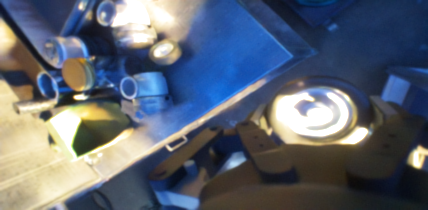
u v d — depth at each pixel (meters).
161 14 0.413
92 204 2.854
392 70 0.877
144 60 0.470
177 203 0.090
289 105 0.139
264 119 0.142
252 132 0.105
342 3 0.846
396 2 0.888
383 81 0.994
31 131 0.700
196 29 0.388
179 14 0.395
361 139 1.116
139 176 2.173
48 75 0.513
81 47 0.436
